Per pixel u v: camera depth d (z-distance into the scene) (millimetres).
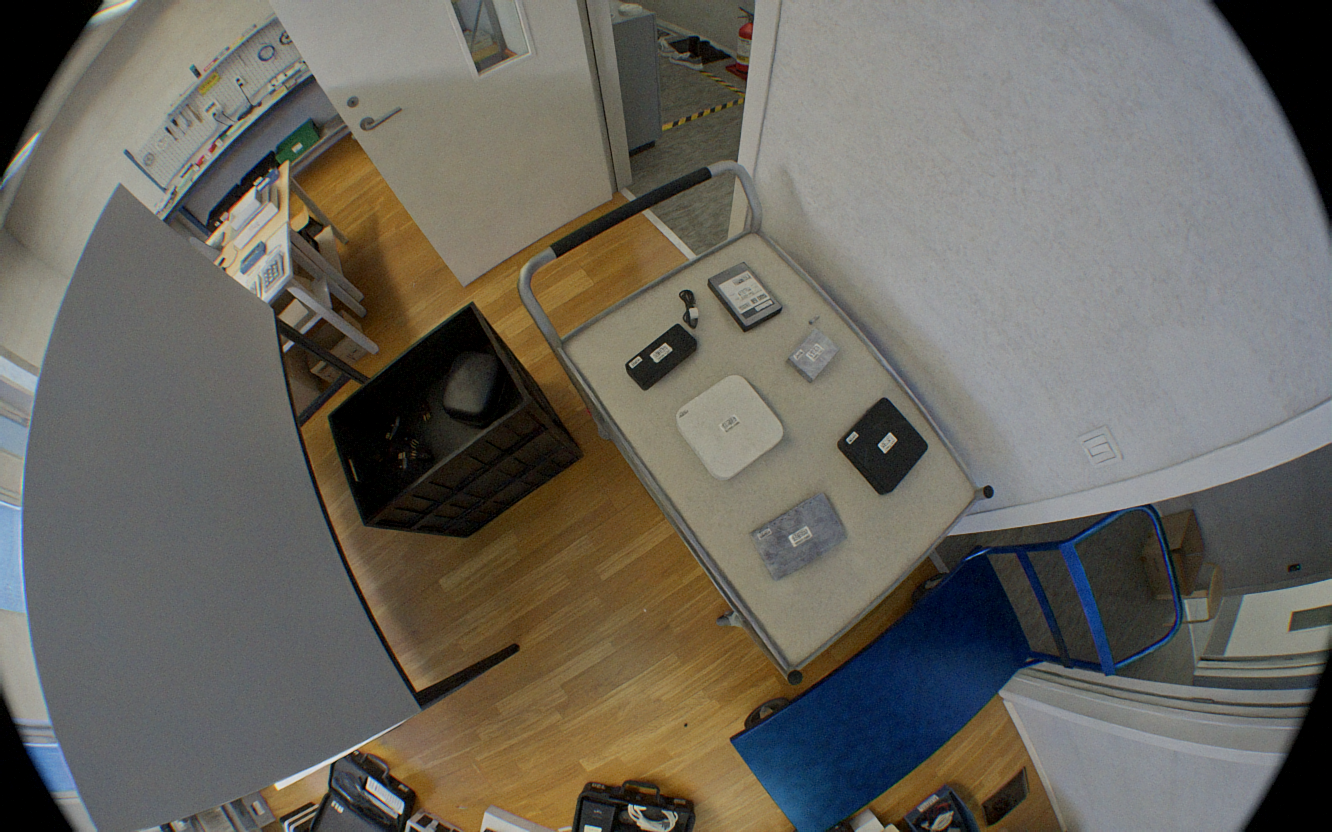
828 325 884
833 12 473
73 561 146
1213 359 230
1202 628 1061
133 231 389
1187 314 256
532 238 1924
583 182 1799
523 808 1268
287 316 1346
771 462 810
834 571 748
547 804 1276
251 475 676
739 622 1274
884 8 393
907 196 674
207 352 658
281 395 945
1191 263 215
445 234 1571
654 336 893
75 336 213
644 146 2086
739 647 1438
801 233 1051
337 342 1852
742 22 2095
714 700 1386
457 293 1906
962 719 1059
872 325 1035
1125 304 368
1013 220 495
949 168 545
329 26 555
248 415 753
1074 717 791
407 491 988
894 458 759
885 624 1421
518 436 1152
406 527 1151
